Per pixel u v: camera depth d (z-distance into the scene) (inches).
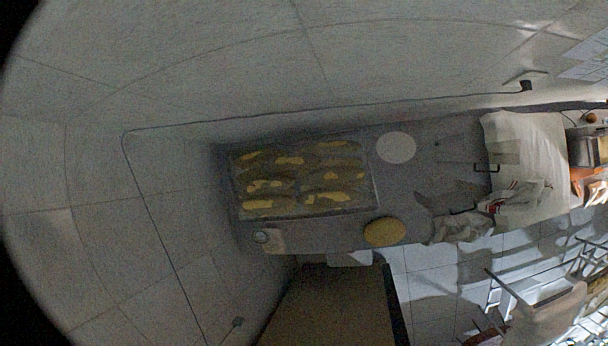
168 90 11.25
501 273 64.42
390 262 64.56
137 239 15.39
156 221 19.53
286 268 54.28
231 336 20.43
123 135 15.44
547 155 32.09
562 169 32.01
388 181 35.87
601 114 36.90
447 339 62.67
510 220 31.78
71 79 4.48
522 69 15.46
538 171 31.95
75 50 3.06
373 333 26.91
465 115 40.03
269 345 22.29
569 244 64.93
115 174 14.85
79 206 9.03
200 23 6.06
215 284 25.27
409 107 28.97
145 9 3.75
